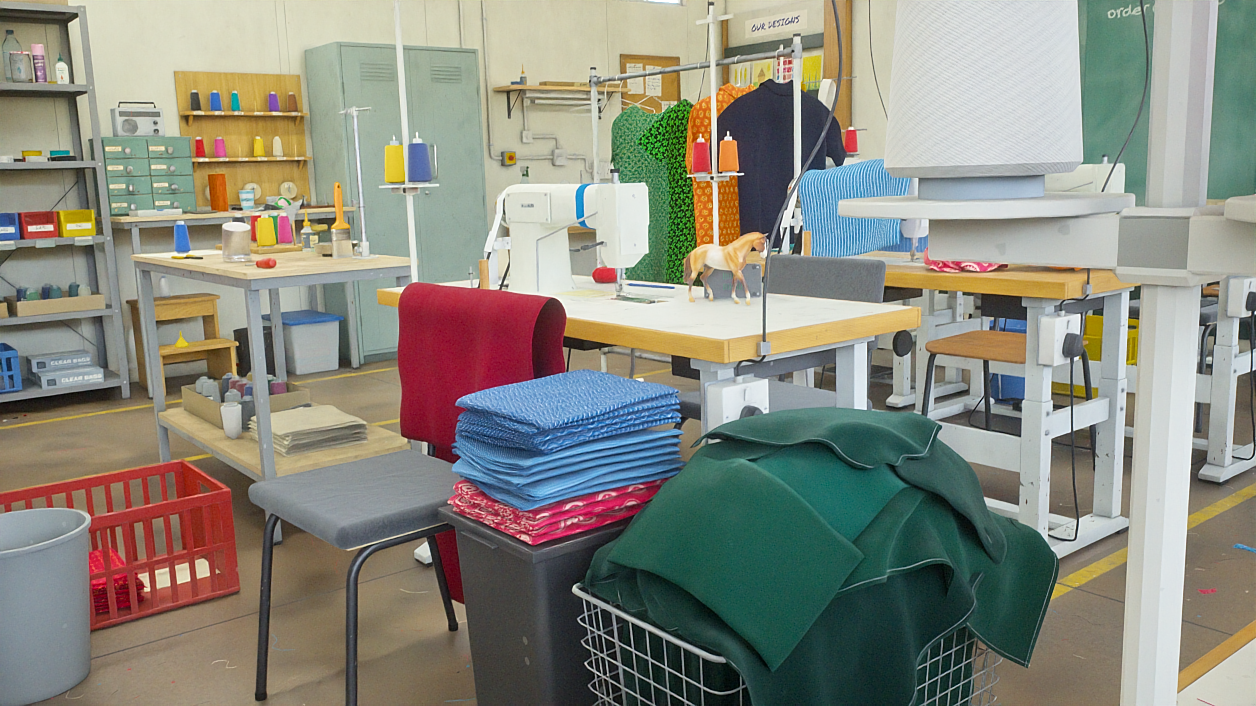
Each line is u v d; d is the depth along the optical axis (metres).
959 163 0.329
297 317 5.852
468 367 2.102
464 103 6.275
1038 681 2.111
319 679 2.221
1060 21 0.325
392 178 2.766
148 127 5.463
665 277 4.585
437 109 6.169
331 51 5.804
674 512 1.486
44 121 5.324
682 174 4.168
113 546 2.866
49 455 4.186
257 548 3.034
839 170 3.217
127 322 5.674
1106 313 2.837
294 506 1.928
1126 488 3.322
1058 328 2.524
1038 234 0.329
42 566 2.116
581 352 6.199
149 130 5.468
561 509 1.646
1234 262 0.285
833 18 7.232
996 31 0.321
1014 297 2.731
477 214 6.414
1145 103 5.716
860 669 1.479
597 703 1.635
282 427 3.256
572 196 2.445
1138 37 5.699
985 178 0.337
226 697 2.156
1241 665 0.592
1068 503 3.196
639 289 2.601
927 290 4.131
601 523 1.696
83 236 5.086
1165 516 0.316
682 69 4.269
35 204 5.340
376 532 1.827
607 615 1.734
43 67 4.942
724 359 1.781
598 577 1.546
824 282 2.758
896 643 1.493
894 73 0.350
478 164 6.380
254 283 2.898
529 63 7.067
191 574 2.622
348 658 1.832
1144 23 2.389
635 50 7.611
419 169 2.664
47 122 5.333
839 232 3.216
